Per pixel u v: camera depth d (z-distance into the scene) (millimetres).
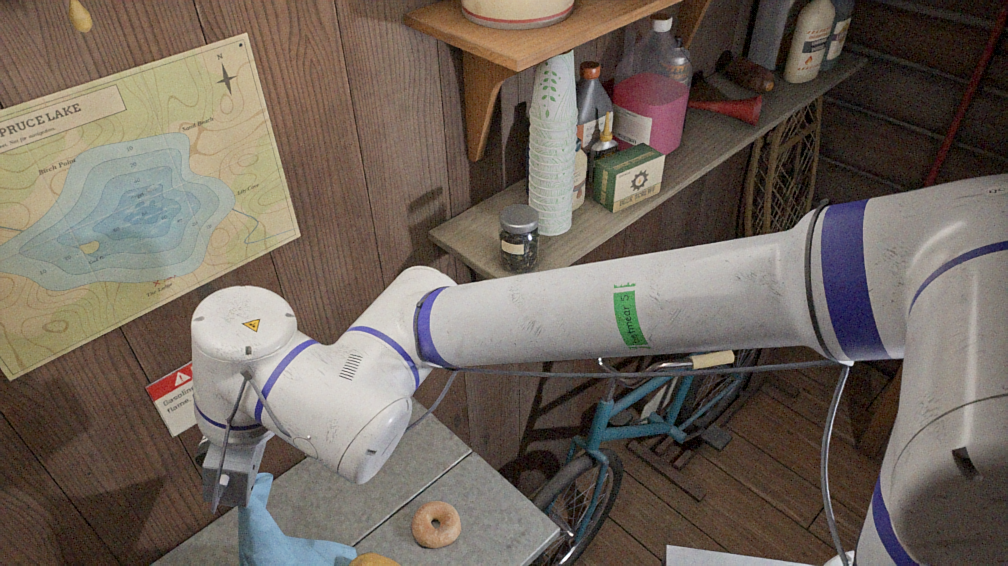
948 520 300
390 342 717
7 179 751
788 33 1697
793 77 1689
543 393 1937
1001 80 1857
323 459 667
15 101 724
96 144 799
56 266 832
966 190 417
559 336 607
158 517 1142
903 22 1972
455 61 1129
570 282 604
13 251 790
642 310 550
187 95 847
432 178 1221
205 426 743
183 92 842
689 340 539
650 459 2291
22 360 857
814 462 2290
